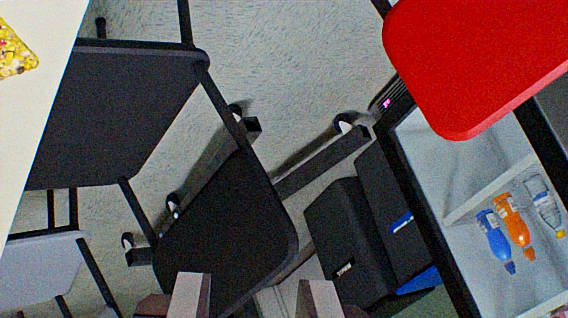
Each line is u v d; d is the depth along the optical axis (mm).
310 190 3187
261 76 2137
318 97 2398
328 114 2547
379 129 2464
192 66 1125
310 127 2590
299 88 2293
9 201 699
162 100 1193
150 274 3427
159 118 1242
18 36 488
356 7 1986
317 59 2168
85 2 485
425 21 848
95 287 3308
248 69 2074
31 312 3301
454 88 831
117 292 3494
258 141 2535
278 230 1031
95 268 1557
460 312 2200
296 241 1016
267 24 1903
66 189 2325
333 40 2102
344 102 2506
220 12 1780
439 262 2264
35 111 578
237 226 1107
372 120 2739
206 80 1112
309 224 3359
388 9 895
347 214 3104
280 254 1038
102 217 2628
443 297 3088
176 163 2452
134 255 2753
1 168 638
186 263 1245
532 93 771
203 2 1719
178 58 1100
